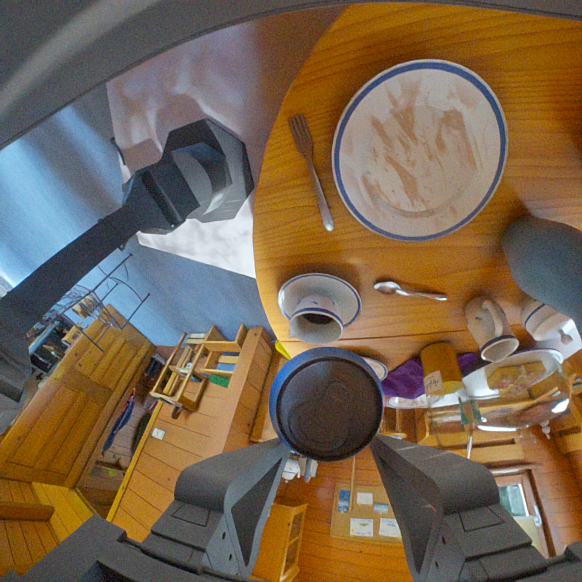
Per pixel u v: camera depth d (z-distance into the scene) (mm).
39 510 969
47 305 145
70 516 1032
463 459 52
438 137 153
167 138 299
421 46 108
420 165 178
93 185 959
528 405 1260
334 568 1128
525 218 179
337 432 90
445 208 200
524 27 74
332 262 308
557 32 67
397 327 387
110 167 871
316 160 208
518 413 1428
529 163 146
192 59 208
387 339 420
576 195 145
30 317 131
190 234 471
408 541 51
